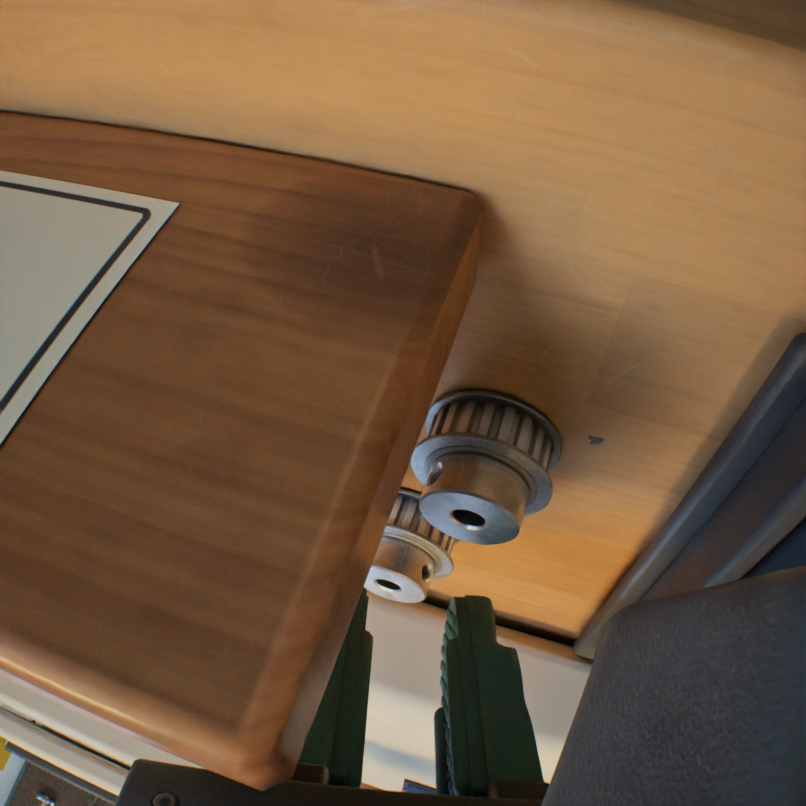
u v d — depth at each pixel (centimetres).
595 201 11.8
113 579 8.0
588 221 12.2
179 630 7.7
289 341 10.1
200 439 9.1
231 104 12.5
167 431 9.2
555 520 20.8
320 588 8.1
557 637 28.4
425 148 12.1
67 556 8.1
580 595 24.5
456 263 11.4
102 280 10.7
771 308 12.3
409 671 26.3
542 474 16.3
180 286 10.7
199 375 9.7
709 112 9.8
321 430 9.2
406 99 11.4
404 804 10.6
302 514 8.5
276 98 12.1
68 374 9.7
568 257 13.0
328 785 10.9
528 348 15.3
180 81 12.4
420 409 11.1
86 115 13.7
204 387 9.6
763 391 13.0
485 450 16.3
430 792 39.2
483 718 14.1
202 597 7.9
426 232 11.5
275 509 8.6
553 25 9.6
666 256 12.2
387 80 11.2
